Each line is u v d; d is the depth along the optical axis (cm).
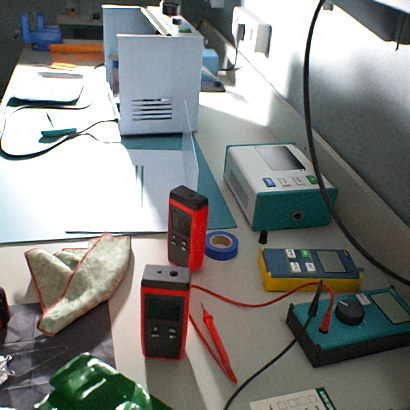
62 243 82.9
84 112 131.8
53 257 75.9
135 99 114.0
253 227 89.0
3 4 246.9
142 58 109.1
